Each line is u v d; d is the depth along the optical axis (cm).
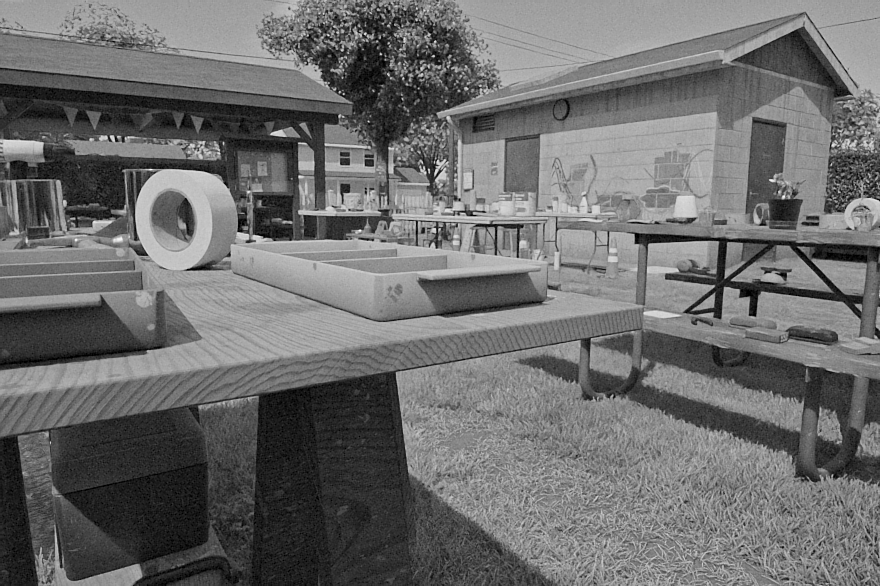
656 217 810.4
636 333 256.8
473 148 1146.3
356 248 72.5
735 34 788.1
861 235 178.7
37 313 27.5
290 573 82.4
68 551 84.5
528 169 1022.0
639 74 774.2
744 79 751.9
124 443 87.7
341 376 31.5
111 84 729.3
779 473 176.1
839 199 904.2
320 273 44.4
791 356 160.3
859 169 872.8
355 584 57.7
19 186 119.5
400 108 1473.8
